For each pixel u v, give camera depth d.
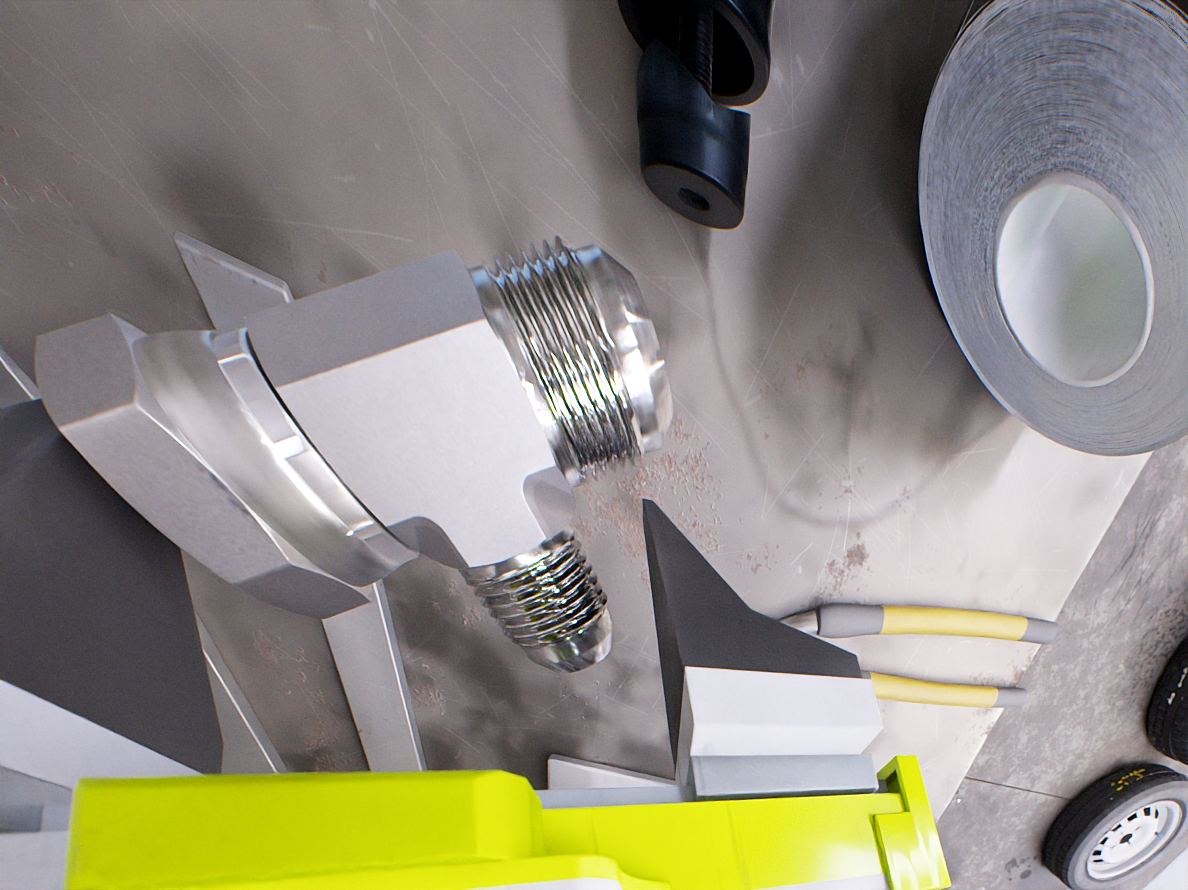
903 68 0.141
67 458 0.059
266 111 0.123
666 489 0.194
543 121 0.133
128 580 0.065
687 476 0.193
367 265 0.142
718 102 0.136
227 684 0.199
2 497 0.052
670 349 0.168
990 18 0.100
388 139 0.129
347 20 0.117
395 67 0.123
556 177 0.139
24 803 0.051
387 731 0.226
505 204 0.140
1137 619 1.221
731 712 0.070
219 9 0.113
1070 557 0.254
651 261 0.154
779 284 0.164
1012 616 0.260
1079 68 0.097
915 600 0.250
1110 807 1.529
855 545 0.225
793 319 0.170
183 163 0.125
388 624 0.199
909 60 0.140
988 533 0.236
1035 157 0.116
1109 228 0.150
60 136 0.119
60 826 0.052
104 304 0.136
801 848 0.081
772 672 0.078
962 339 0.182
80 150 0.120
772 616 0.238
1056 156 0.113
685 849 0.073
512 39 0.124
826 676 0.082
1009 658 0.288
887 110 0.145
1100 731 1.467
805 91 0.139
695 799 0.078
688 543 0.090
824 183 0.152
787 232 0.156
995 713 0.315
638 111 0.123
